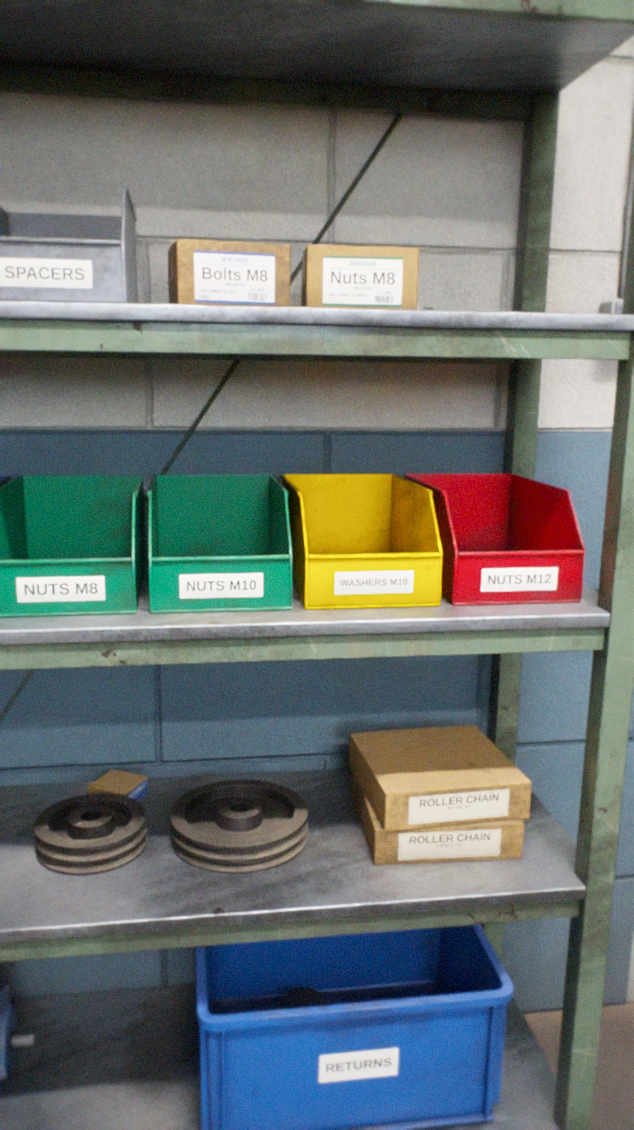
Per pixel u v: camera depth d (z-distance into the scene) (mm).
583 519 1324
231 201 1157
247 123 1139
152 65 1064
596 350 910
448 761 1148
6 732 1269
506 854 1098
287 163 1157
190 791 1189
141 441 1207
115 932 967
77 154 1119
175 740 1309
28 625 895
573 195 1218
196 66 1065
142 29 954
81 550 1154
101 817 1108
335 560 960
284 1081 1082
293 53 1019
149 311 832
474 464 1282
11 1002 1350
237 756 1328
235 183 1153
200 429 1215
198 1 881
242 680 1303
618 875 1472
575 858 1068
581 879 1052
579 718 1397
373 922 1020
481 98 1147
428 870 1073
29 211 1125
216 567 943
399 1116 1120
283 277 957
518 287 1214
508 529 1230
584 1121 1115
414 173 1182
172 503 1157
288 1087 1085
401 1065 1101
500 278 1229
